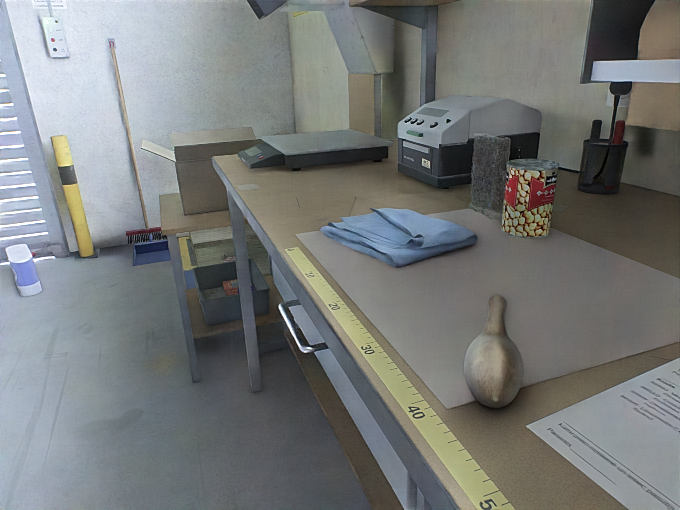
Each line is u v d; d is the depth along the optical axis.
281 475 1.479
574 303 0.555
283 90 3.501
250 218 0.960
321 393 1.496
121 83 3.137
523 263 0.666
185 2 3.106
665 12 0.712
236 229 1.614
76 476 1.503
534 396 0.408
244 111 3.457
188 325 1.837
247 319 1.741
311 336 0.756
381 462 0.532
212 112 3.386
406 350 0.476
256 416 1.732
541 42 1.234
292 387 1.880
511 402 0.402
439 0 1.459
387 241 0.728
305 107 3.288
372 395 0.429
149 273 2.976
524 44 1.291
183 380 1.946
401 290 0.601
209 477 1.482
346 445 1.290
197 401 1.821
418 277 0.635
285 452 1.567
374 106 2.037
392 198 1.008
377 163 1.357
